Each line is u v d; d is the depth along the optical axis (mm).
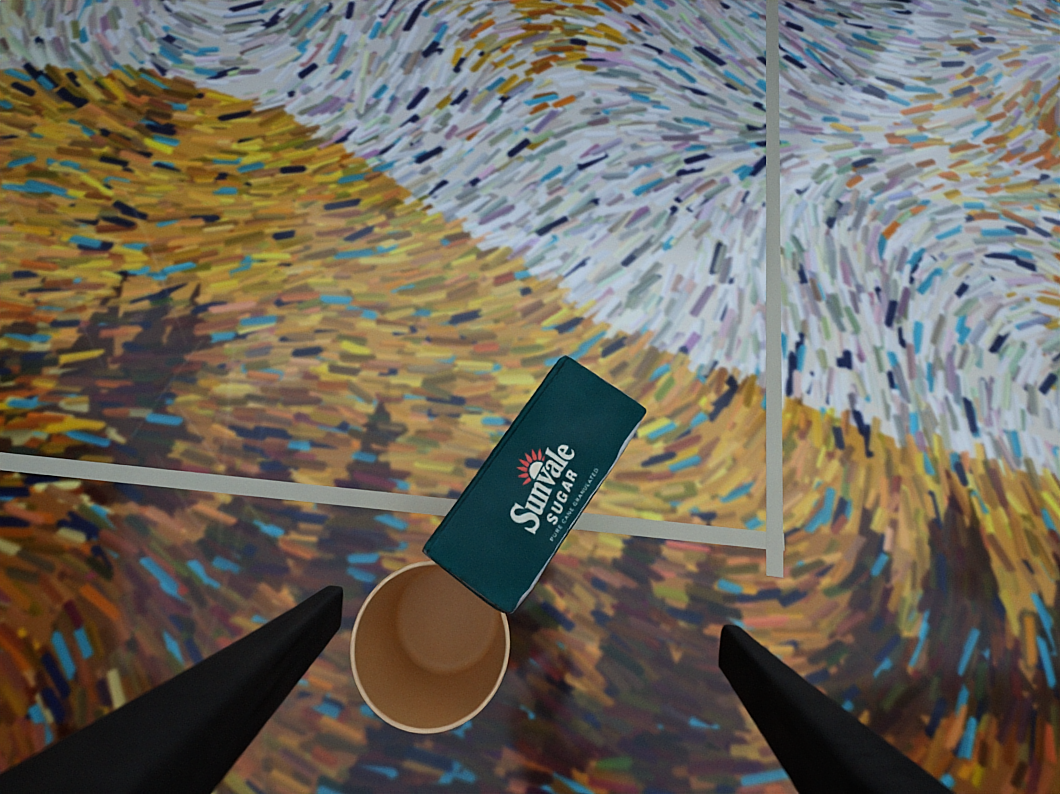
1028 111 446
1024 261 405
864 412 366
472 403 356
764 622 325
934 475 355
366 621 252
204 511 330
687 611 325
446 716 240
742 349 375
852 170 422
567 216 400
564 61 441
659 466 350
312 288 375
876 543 341
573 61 441
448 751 300
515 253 389
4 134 400
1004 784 306
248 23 439
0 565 317
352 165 405
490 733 303
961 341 384
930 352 381
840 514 346
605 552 333
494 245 390
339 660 310
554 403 176
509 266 386
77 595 314
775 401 365
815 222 407
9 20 430
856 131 433
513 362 366
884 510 348
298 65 429
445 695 269
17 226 379
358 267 381
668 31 454
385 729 301
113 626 310
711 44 452
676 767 302
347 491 337
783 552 338
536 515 165
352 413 351
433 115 420
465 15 450
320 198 395
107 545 323
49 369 351
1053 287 400
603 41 448
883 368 376
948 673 322
